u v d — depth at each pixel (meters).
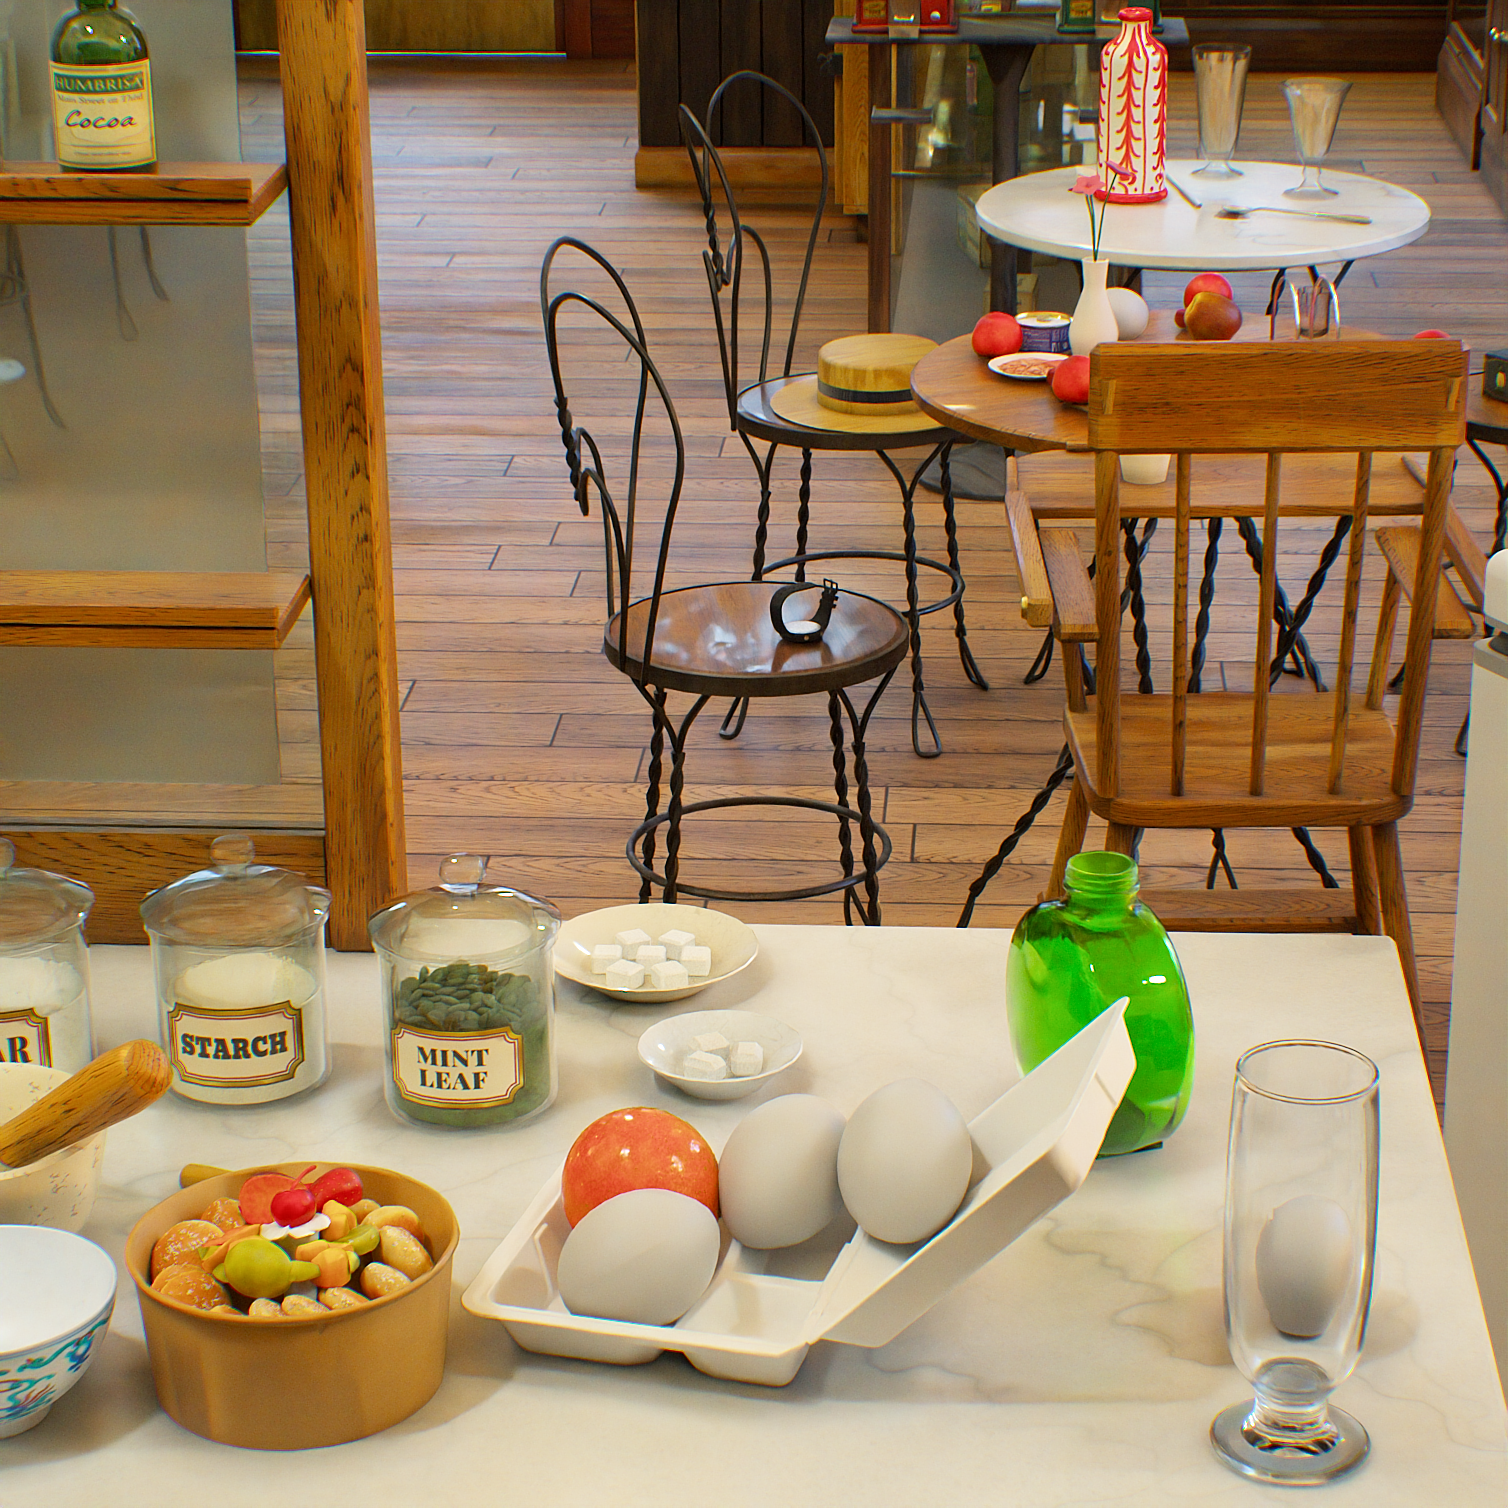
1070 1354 1.659
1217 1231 1.769
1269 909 3.689
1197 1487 1.553
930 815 4.799
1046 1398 1.623
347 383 1.973
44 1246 1.653
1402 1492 1.548
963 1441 1.590
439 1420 1.610
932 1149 1.665
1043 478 3.598
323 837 2.078
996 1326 1.684
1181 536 3.189
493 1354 1.664
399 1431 1.602
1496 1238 2.834
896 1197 1.661
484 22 10.331
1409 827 4.744
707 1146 1.718
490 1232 1.775
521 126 9.384
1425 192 8.510
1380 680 3.506
